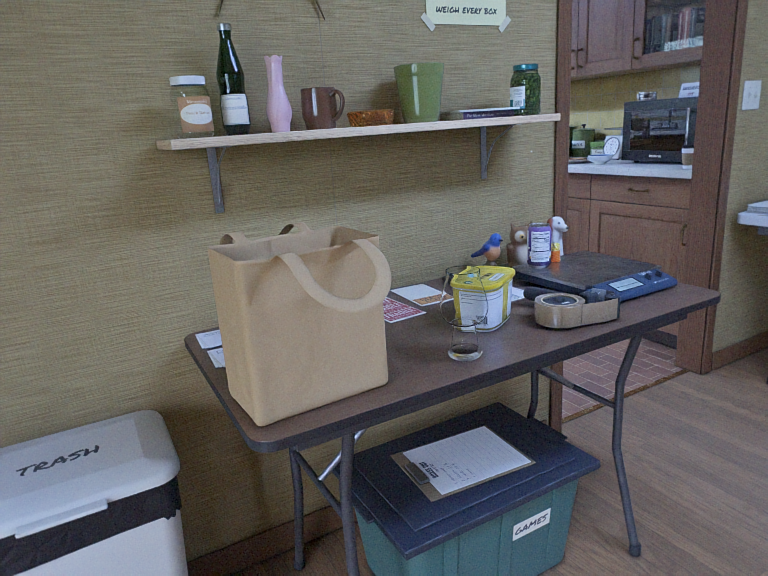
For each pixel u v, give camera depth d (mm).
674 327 2809
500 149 1773
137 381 1381
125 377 1365
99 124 1226
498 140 1761
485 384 1145
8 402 1254
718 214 2397
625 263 1588
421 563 1285
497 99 1727
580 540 1652
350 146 1523
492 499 1366
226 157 1371
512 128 1778
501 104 1738
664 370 2675
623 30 3053
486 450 1551
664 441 2110
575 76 3385
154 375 1398
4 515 963
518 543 1443
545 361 1218
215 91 1327
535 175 1866
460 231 1764
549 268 1589
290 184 1464
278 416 936
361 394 1015
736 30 2199
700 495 1807
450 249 1760
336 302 798
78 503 999
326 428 923
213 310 1436
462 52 1631
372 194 1587
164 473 1069
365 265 971
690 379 2571
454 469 1476
